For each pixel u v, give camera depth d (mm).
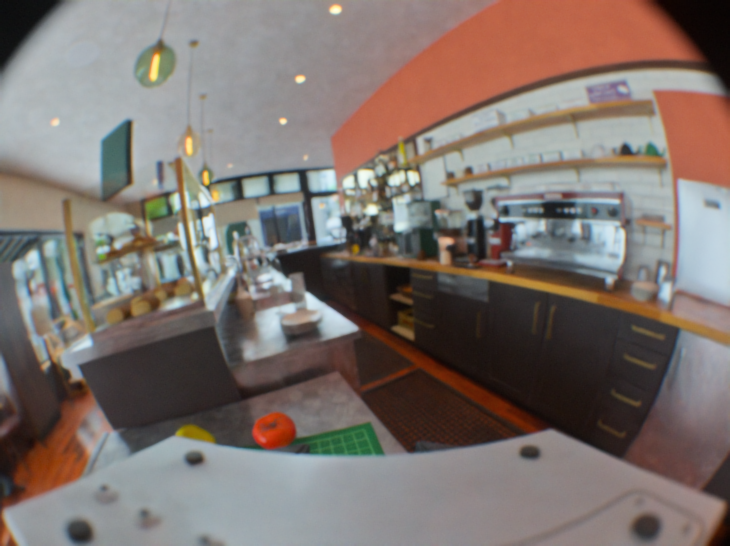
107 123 1382
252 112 2623
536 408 1224
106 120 1323
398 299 2516
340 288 3866
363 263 2964
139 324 539
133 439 462
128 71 880
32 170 971
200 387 588
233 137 3244
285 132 3581
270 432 438
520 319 1260
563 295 974
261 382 701
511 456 53
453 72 1523
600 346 824
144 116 1688
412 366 2181
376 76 2205
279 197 6514
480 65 1268
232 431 524
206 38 994
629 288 800
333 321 906
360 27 1295
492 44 1053
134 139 2033
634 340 650
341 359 801
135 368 493
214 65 1405
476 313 1577
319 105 2836
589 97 641
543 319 1111
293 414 580
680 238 546
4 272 754
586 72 607
